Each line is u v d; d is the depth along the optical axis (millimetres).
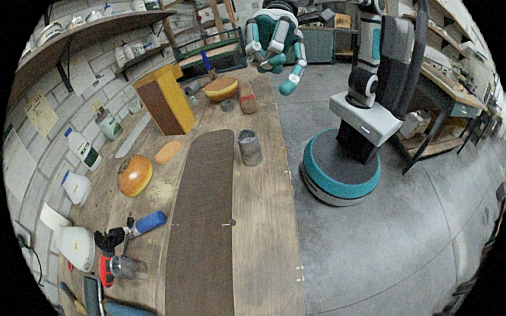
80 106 289
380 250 634
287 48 231
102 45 321
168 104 241
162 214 167
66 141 233
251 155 195
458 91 276
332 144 968
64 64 155
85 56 248
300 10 2256
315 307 524
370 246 678
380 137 452
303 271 699
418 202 716
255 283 115
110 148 361
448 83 318
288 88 196
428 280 284
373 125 470
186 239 153
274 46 172
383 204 829
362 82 467
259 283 114
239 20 2546
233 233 155
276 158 216
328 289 584
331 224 856
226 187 195
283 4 186
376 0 206
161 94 224
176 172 231
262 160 218
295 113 1698
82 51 222
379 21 276
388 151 1108
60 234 72
